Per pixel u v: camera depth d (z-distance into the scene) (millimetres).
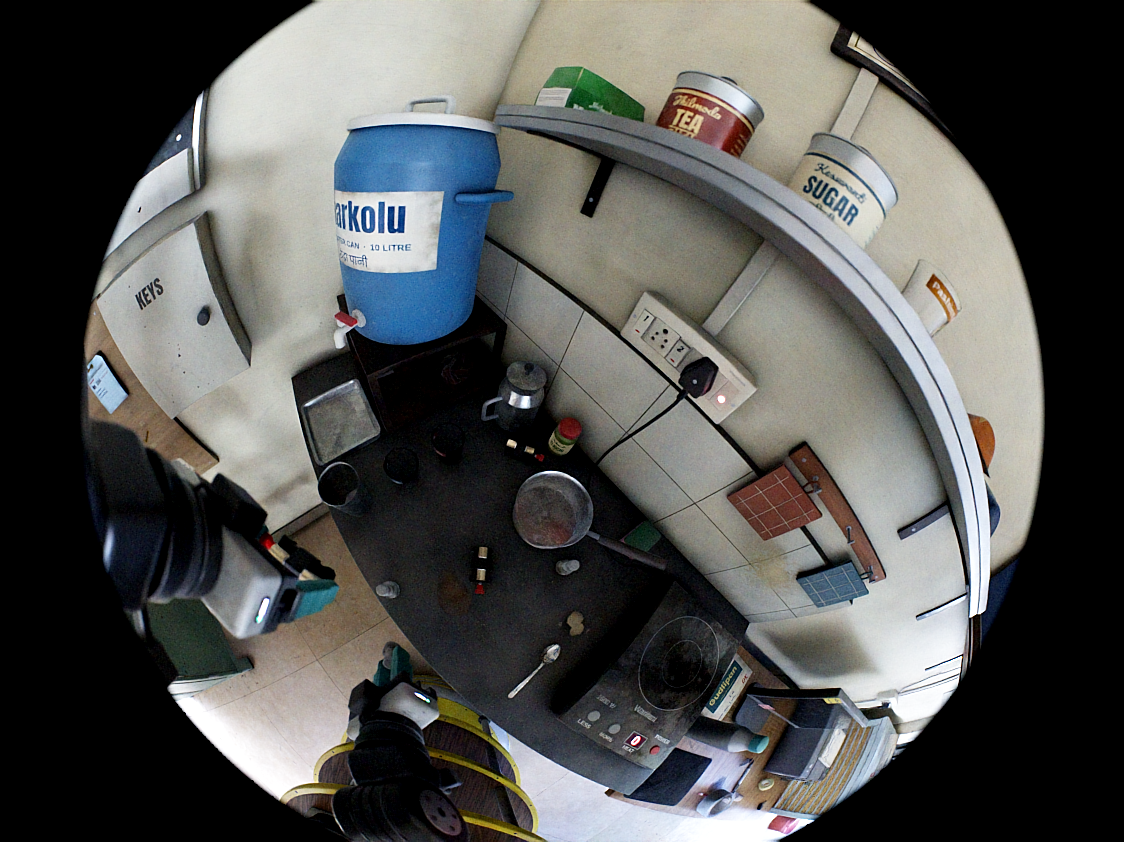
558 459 615
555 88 153
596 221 378
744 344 316
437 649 309
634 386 463
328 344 537
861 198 74
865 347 189
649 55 142
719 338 339
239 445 423
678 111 129
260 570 62
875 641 185
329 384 518
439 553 415
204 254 119
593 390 537
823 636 314
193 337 165
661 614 399
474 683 289
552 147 342
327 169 241
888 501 197
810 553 311
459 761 223
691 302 344
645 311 361
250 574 56
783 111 108
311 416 455
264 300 318
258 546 82
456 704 555
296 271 345
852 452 239
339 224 242
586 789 412
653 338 383
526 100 300
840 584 256
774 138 143
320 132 168
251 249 225
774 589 389
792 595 356
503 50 205
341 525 371
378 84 157
